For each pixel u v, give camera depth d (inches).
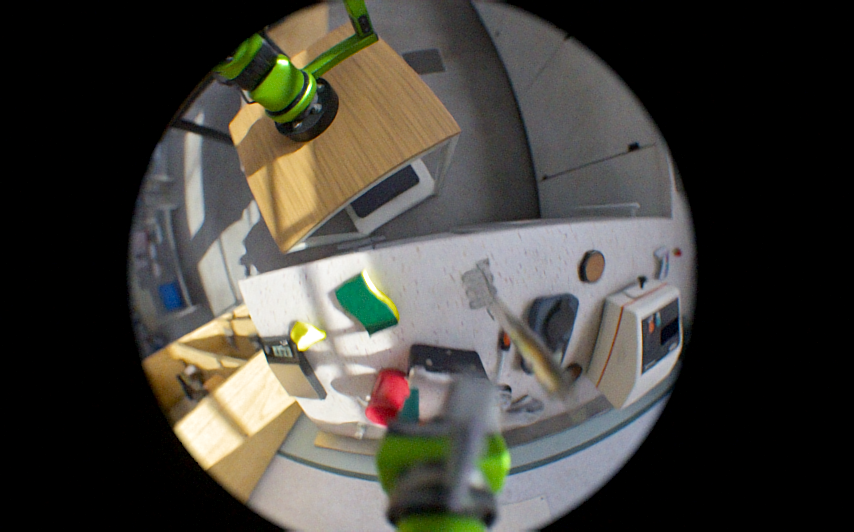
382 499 10.46
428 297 12.05
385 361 13.81
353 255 11.73
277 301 13.32
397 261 11.58
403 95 11.72
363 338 13.37
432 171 41.24
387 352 13.53
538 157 31.97
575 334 11.98
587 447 9.66
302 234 15.71
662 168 7.28
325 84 10.15
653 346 6.52
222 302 59.61
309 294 12.79
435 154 40.00
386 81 11.34
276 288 12.99
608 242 9.74
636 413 9.17
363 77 11.26
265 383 17.75
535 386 13.71
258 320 14.23
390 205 38.67
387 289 12.13
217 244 51.94
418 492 2.14
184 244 54.43
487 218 43.12
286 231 15.76
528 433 14.36
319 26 20.25
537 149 31.23
